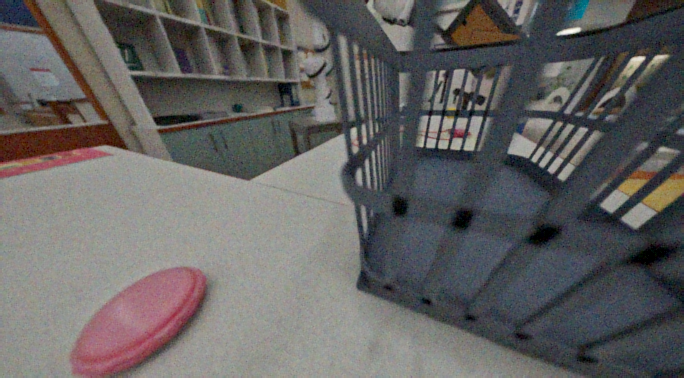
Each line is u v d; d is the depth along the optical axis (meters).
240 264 0.195
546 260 0.181
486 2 0.564
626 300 0.145
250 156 1.890
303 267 0.189
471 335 0.132
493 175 0.066
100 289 0.174
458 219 0.082
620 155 0.050
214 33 1.625
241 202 0.307
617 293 0.150
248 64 2.122
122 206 0.308
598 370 0.102
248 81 2.134
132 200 0.326
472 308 0.115
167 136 1.256
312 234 0.232
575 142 0.481
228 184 0.371
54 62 3.497
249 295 0.164
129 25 1.285
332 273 0.181
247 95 2.189
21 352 0.132
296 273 0.183
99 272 0.192
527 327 0.105
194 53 1.620
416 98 0.061
